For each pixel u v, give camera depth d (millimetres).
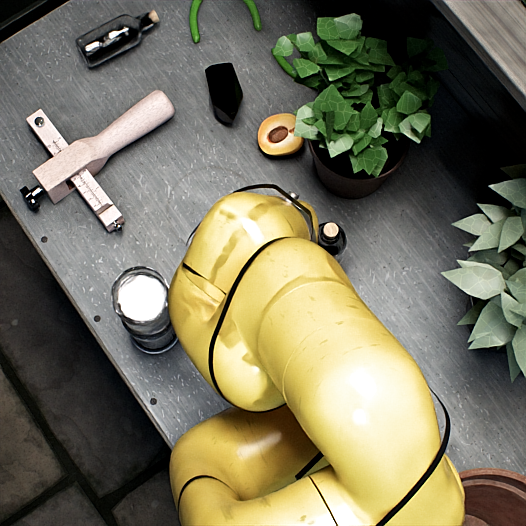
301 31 1219
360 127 944
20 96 1196
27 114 1189
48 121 1153
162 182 1165
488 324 909
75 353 1984
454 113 1189
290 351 621
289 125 1152
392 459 583
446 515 619
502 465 1075
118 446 1934
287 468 807
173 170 1169
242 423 811
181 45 1214
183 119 1187
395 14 1204
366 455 581
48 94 1196
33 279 2026
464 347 1112
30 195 1123
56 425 1945
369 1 1231
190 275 780
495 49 725
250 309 678
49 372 1974
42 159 1173
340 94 939
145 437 1939
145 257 1140
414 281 1132
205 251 767
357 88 1008
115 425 1945
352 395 573
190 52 1211
